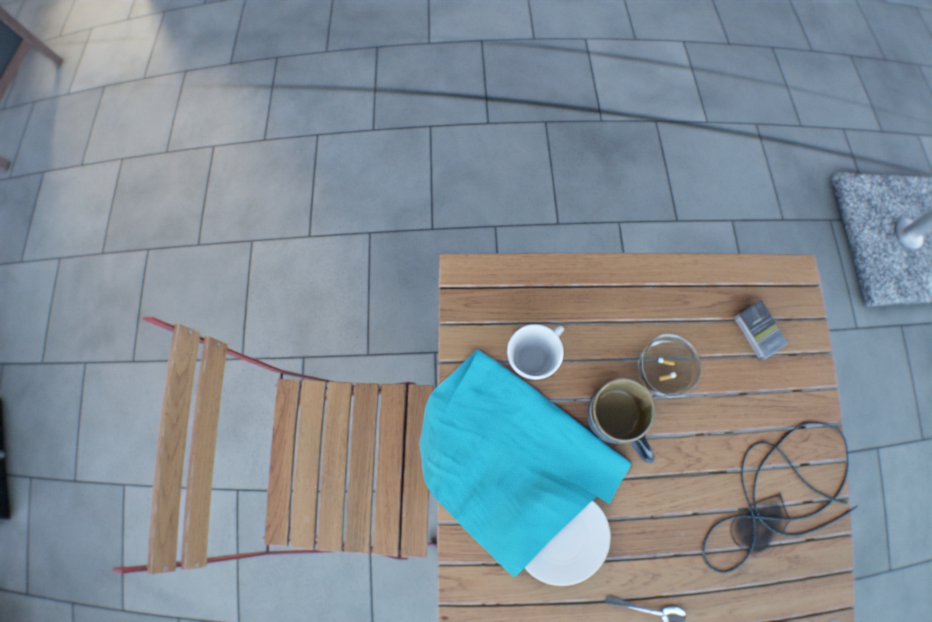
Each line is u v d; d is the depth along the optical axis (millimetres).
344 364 1665
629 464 839
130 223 1840
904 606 1365
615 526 822
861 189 1738
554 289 940
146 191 1877
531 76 1964
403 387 1176
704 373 889
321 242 1787
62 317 1741
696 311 921
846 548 788
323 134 1914
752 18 2053
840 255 1722
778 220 1767
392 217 1805
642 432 812
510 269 953
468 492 843
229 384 1655
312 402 1171
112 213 1856
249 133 1930
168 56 2077
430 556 1492
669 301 928
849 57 1992
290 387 1182
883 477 1494
